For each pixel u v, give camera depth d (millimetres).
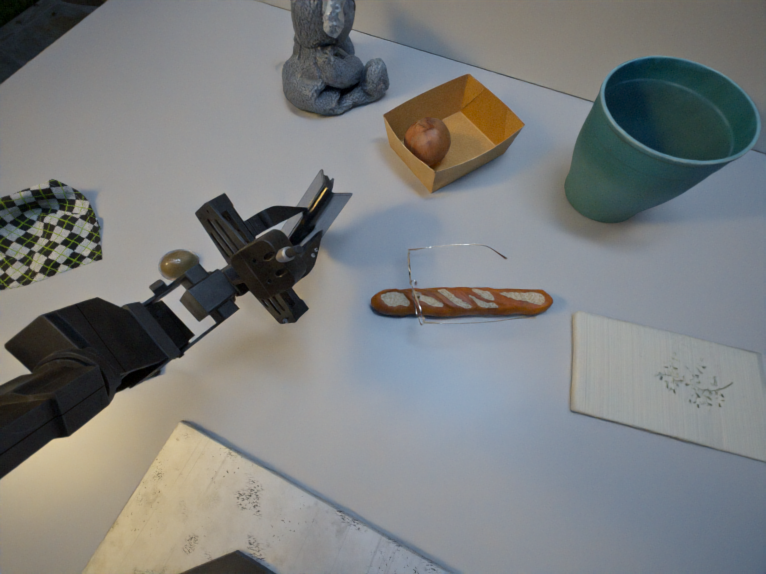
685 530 401
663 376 456
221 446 427
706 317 499
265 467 422
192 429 435
